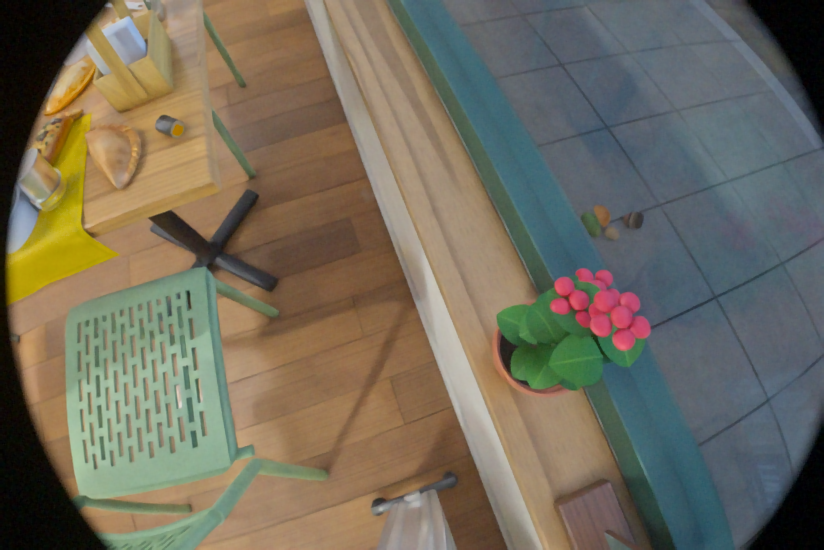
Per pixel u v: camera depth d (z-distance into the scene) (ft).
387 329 3.812
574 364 0.944
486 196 1.907
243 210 4.123
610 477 1.441
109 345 2.252
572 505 1.342
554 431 1.508
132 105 1.692
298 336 3.765
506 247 1.805
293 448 3.383
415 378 3.634
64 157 1.595
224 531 3.091
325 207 4.307
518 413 1.533
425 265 2.471
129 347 2.256
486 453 2.646
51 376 3.518
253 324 3.800
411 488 3.281
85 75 1.764
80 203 1.496
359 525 3.158
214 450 2.039
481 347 1.629
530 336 1.138
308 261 4.061
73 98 1.735
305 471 2.768
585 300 0.845
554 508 1.400
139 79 1.592
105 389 2.153
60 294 3.867
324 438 3.422
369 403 3.544
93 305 2.353
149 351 2.251
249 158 4.552
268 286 3.796
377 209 4.307
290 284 3.963
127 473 1.962
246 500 3.201
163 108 1.696
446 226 1.842
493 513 3.210
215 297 2.440
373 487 3.278
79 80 1.740
